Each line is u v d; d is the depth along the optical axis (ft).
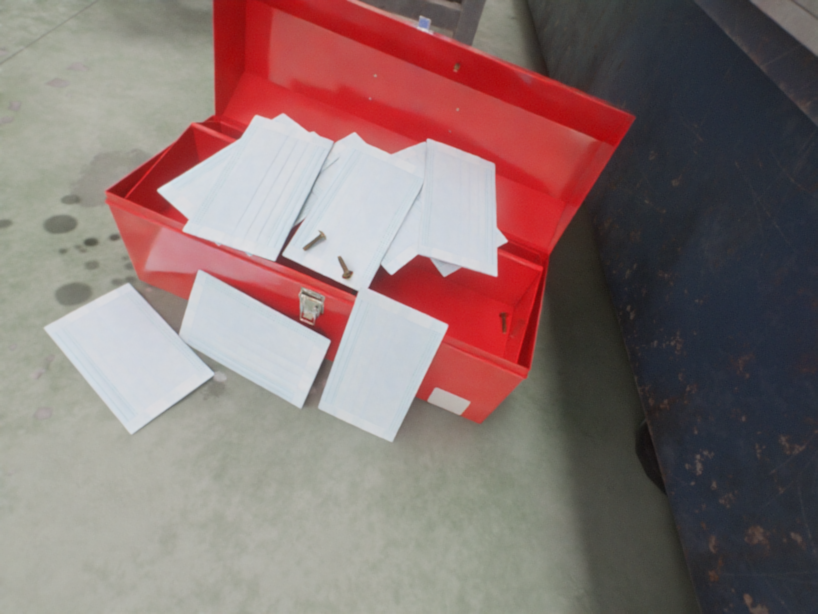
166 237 1.545
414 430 1.725
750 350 1.502
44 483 1.338
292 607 1.299
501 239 1.686
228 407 1.608
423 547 1.480
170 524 1.351
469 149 1.905
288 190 1.558
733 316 1.595
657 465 1.816
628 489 1.790
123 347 1.630
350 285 1.491
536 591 1.480
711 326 1.682
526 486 1.695
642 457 1.867
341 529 1.454
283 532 1.410
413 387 1.545
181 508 1.383
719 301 1.669
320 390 1.733
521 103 1.718
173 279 1.744
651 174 2.241
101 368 1.571
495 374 1.513
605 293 2.498
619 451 1.889
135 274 1.852
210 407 1.593
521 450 1.782
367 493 1.542
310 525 1.440
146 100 2.571
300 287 1.506
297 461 1.551
